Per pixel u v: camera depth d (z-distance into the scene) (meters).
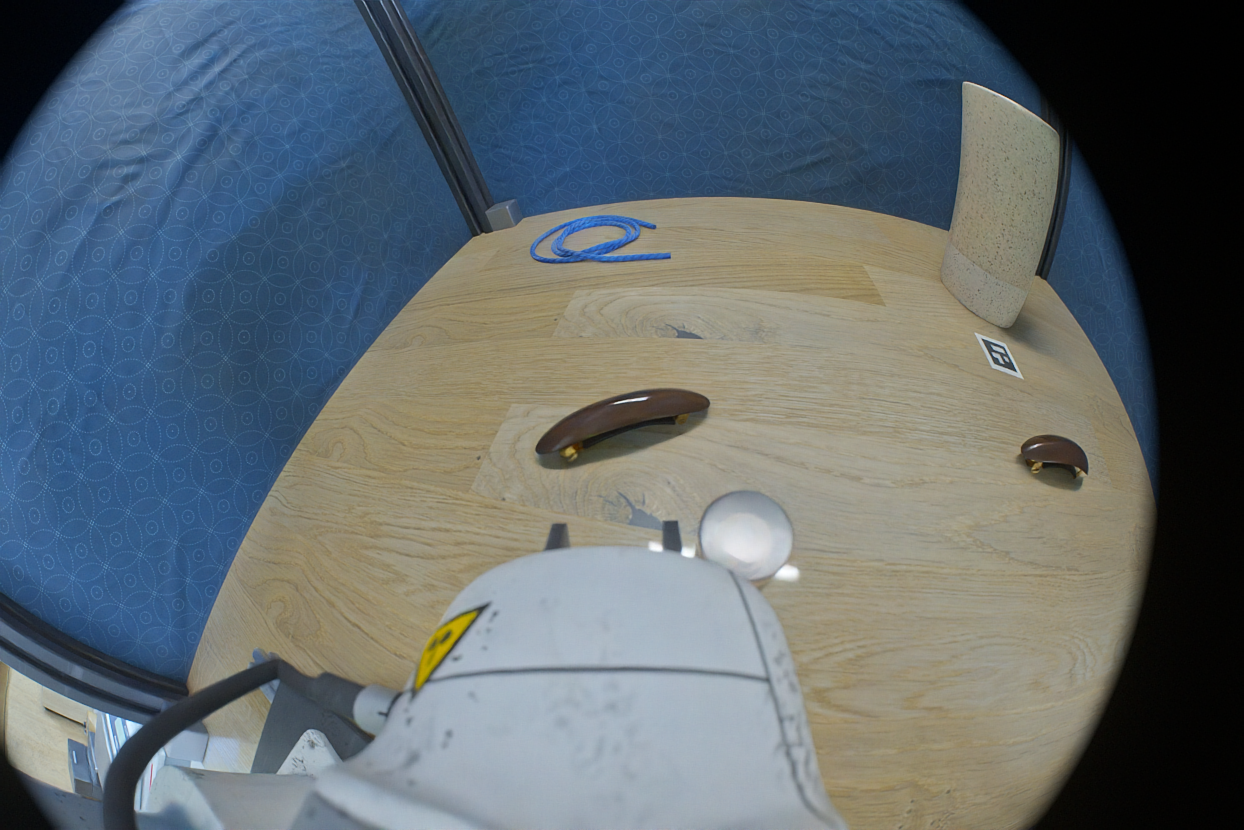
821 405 0.166
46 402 0.083
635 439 0.195
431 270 0.449
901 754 0.062
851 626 0.105
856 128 0.194
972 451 0.110
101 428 0.135
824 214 0.282
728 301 0.237
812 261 0.238
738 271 0.256
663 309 0.253
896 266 0.204
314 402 0.330
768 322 0.213
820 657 0.104
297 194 0.251
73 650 0.081
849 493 0.135
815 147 0.245
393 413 0.285
